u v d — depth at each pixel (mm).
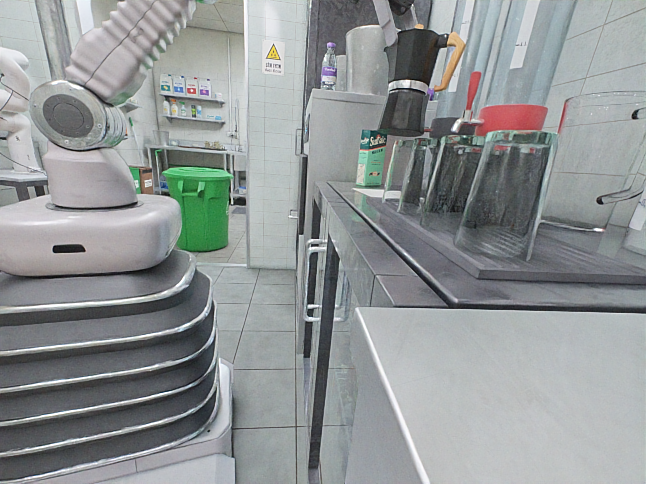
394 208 534
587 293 247
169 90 4655
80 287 598
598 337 183
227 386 969
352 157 1066
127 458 701
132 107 4048
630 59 581
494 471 98
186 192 2509
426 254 314
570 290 250
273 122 2115
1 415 597
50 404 619
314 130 1024
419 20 1450
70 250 606
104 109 577
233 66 4822
